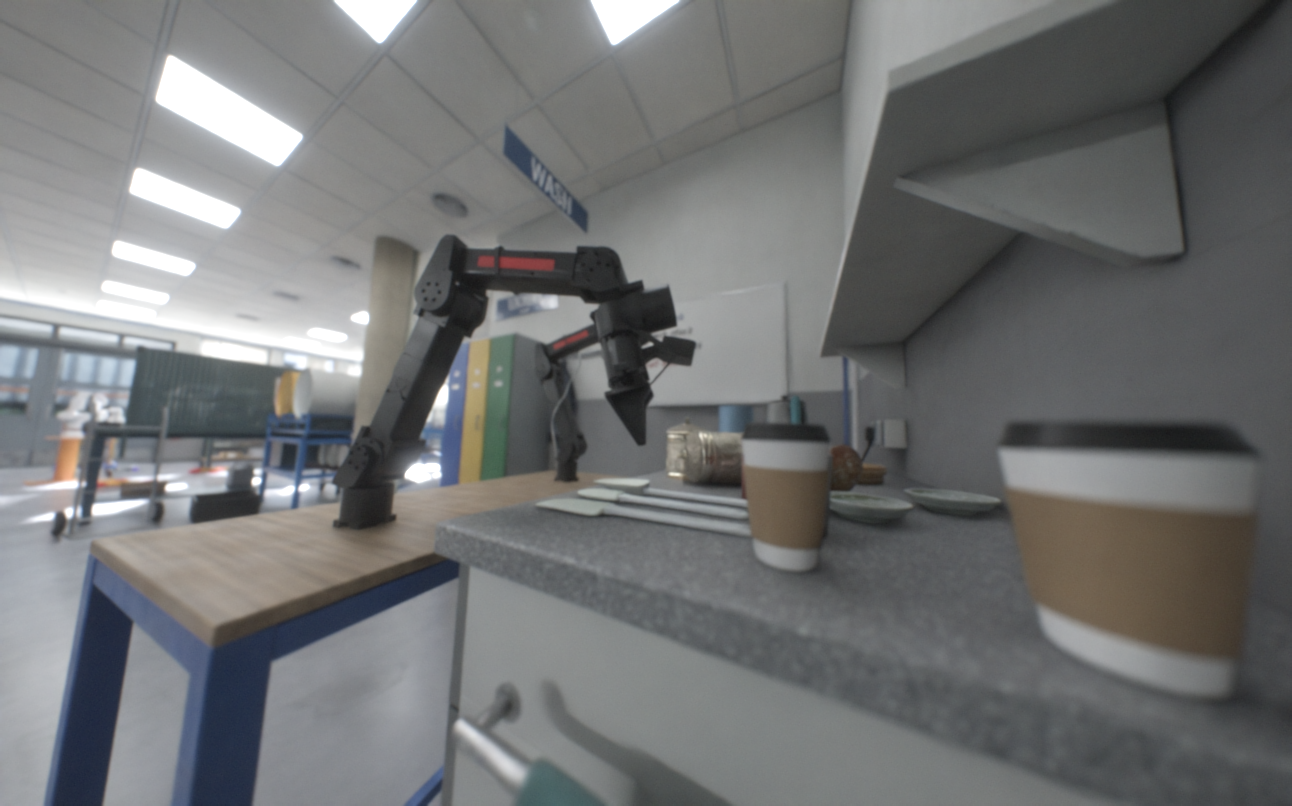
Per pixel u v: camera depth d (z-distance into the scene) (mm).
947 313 600
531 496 690
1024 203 273
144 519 3004
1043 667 129
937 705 128
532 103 2022
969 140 280
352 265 4096
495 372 2492
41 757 879
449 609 1657
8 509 3195
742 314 2045
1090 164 257
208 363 3388
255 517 477
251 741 235
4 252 4056
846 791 151
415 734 976
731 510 362
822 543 276
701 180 2289
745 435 239
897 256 458
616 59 1770
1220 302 214
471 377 2637
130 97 2056
